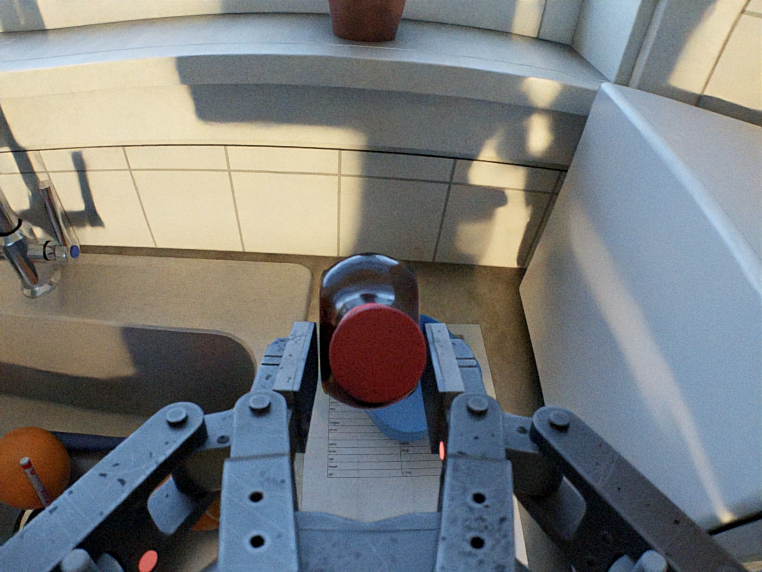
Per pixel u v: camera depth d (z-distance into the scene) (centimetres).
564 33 39.8
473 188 41.7
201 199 42.6
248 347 39.3
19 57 30.8
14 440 38.3
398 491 31.5
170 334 40.4
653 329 21.3
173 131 35.8
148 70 29.9
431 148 37.6
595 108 28.6
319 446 33.5
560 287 34.0
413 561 6.3
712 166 20.2
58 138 35.3
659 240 21.2
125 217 44.0
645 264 22.5
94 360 43.9
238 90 33.3
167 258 45.9
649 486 7.3
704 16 26.5
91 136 35.5
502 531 6.2
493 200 42.7
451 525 6.3
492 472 7.3
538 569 27.6
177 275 44.5
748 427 13.7
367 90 33.6
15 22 36.7
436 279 47.4
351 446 33.8
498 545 5.9
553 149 37.2
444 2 38.4
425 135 36.6
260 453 8.2
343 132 36.5
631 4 29.0
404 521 7.1
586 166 30.2
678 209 19.6
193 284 43.8
